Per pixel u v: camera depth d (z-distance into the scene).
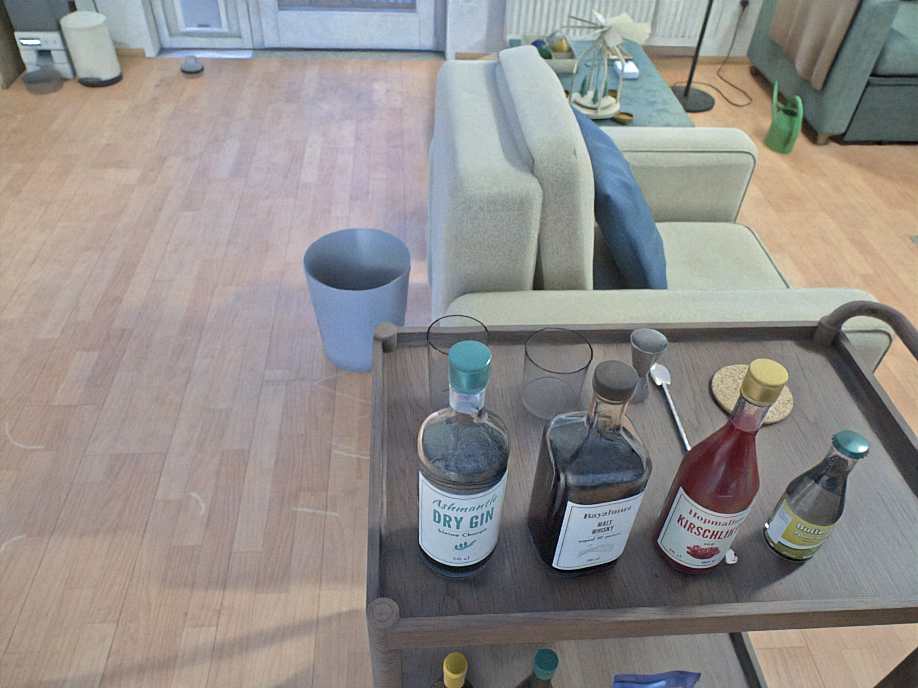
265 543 1.522
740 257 1.628
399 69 3.412
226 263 2.238
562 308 1.194
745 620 0.675
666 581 0.712
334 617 1.407
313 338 1.999
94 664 1.324
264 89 3.190
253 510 1.580
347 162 2.736
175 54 3.572
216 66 3.356
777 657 1.382
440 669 1.216
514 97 1.254
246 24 3.452
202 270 2.208
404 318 1.890
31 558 1.476
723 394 0.898
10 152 2.695
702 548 0.682
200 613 1.403
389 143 2.861
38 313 2.033
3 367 1.872
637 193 1.314
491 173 1.120
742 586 0.711
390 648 0.666
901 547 0.751
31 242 2.281
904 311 2.189
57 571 1.457
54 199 2.470
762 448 0.844
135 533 1.527
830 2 2.765
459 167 1.138
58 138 2.789
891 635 1.423
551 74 1.355
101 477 1.630
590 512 0.625
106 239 2.308
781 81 3.176
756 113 3.199
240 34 3.501
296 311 2.082
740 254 1.636
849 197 2.684
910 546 0.753
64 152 2.710
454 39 3.448
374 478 0.764
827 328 0.967
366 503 1.605
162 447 1.699
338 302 1.716
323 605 1.425
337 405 1.818
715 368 0.941
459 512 0.621
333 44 3.526
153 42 3.395
